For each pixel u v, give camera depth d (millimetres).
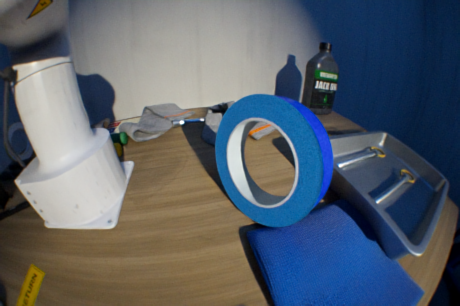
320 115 447
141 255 129
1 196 125
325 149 97
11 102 280
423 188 157
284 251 120
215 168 241
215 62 489
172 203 186
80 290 85
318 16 431
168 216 170
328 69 366
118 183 183
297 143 106
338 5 397
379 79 661
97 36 332
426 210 119
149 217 168
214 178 223
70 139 125
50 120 100
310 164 101
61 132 114
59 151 117
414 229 106
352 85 649
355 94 686
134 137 290
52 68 85
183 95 528
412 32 453
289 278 101
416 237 86
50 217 126
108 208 165
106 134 176
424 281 51
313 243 123
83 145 142
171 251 136
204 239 148
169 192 201
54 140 109
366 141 264
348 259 105
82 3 241
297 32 467
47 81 85
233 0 373
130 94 476
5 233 92
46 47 73
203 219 168
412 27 424
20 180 98
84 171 131
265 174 227
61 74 97
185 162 254
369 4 375
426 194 144
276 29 453
